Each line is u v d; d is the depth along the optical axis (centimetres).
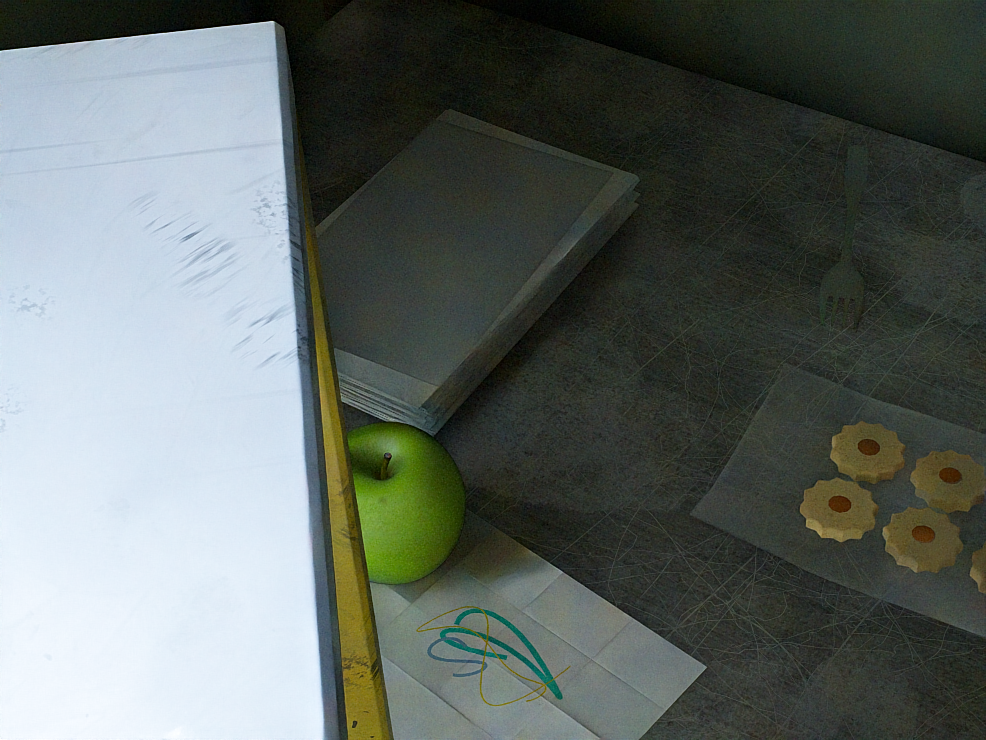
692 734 74.6
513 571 81.8
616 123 108.5
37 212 23.1
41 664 17.5
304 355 20.9
